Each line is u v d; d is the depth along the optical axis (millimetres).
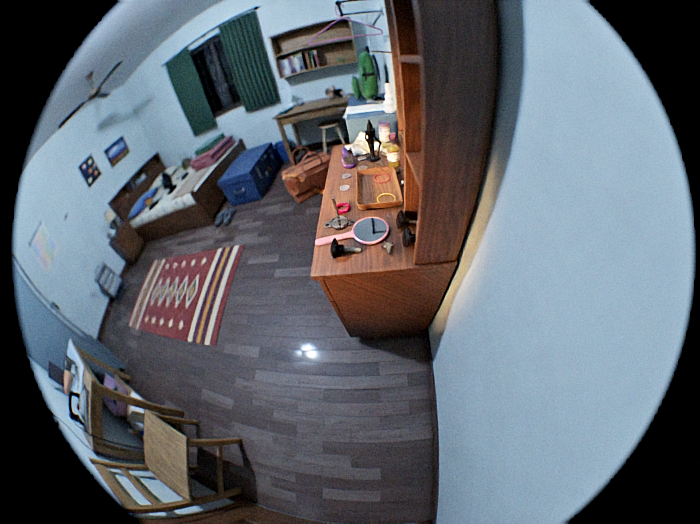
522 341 256
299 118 2063
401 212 619
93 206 1327
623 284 74
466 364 499
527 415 191
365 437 800
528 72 139
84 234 1182
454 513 256
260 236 1839
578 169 124
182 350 1196
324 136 2345
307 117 2060
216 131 2506
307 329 1233
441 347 777
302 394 984
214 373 1082
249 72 1864
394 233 643
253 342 1212
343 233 676
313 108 1954
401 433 788
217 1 828
